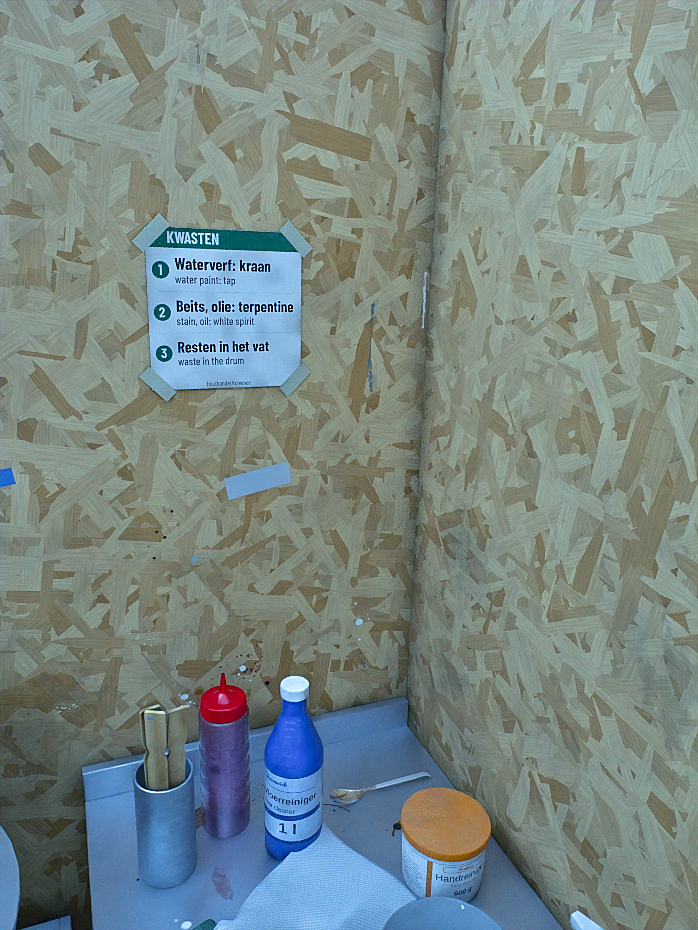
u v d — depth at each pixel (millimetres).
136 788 873
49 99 809
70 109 819
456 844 872
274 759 910
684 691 663
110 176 853
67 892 1097
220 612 1066
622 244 691
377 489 1112
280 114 907
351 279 1003
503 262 875
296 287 974
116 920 858
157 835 878
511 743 943
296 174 935
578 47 726
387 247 1011
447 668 1094
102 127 836
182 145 874
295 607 1114
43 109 809
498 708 967
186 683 1077
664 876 705
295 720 908
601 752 778
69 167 834
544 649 860
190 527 1012
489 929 739
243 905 867
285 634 1120
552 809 870
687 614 653
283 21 879
